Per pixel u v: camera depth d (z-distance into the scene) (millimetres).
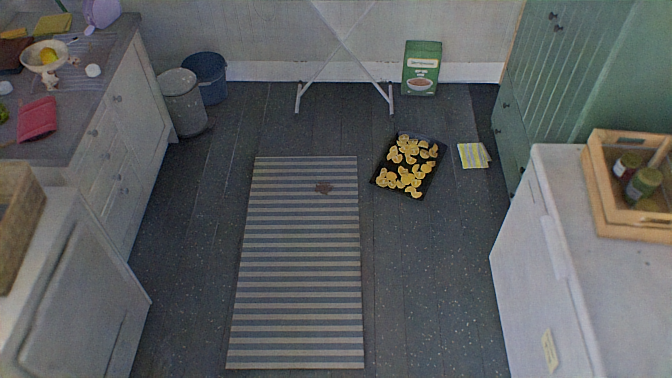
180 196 2903
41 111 1969
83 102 2059
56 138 1927
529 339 1950
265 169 3012
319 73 3498
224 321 2402
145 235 2732
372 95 3435
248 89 3513
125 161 2446
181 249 2669
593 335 1445
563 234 1669
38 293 1563
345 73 3488
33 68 2037
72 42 2333
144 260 2630
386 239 2682
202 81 3212
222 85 3334
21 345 1478
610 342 1429
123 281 2071
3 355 1390
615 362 1393
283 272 2558
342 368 2241
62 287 1634
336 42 3313
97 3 2316
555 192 1782
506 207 2801
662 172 1775
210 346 2324
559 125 2087
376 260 2600
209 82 3188
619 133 1749
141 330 2339
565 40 2044
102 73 2178
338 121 3278
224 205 2853
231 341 2329
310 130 3229
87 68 2160
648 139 1751
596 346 1425
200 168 3039
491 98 3395
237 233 2728
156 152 2829
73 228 1754
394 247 2649
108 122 2270
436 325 2366
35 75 2179
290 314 2409
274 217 2781
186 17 3215
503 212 2779
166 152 3131
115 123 2339
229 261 2616
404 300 2456
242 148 3140
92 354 1831
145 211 2838
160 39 3352
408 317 2395
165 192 2924
